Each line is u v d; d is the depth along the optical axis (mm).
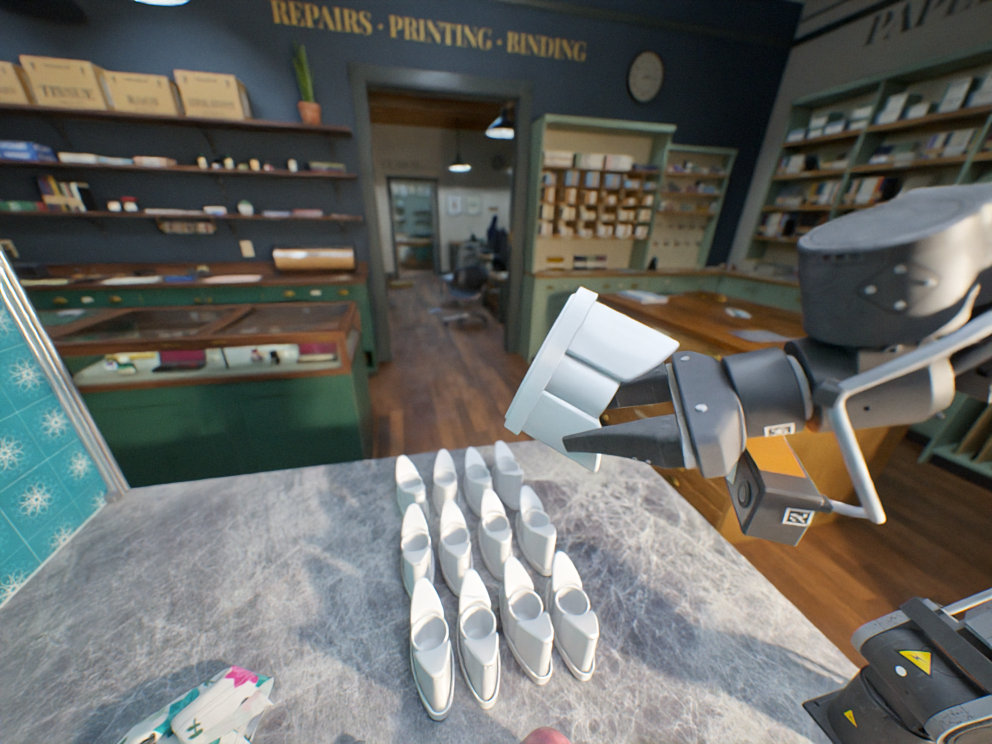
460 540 586
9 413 533
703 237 3839
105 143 2503
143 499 698
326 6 2470
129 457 1503
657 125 3007
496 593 535
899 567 1540
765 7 3095
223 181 2741
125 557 580
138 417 1444
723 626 496
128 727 388
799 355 207
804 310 197
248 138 2669
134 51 2352
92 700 409
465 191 8196
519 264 3531
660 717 404
